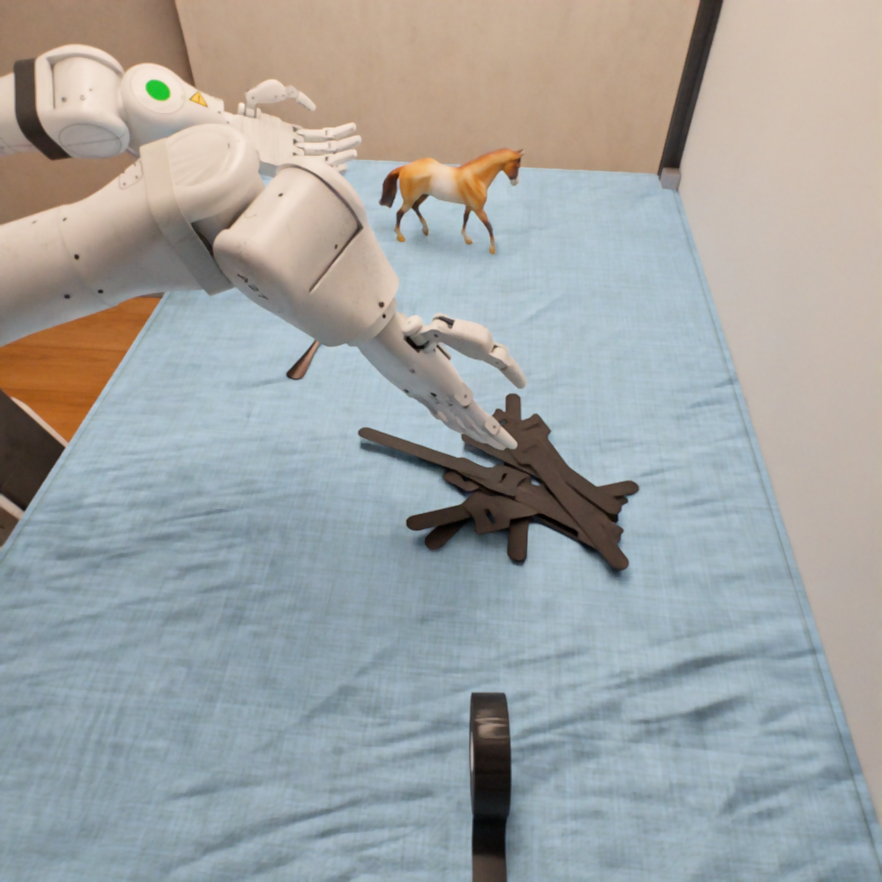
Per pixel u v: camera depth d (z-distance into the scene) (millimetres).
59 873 489
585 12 1561
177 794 525
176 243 493
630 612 635
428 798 524
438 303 972
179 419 807
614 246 1081
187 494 729
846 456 596
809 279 689
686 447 781
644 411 821
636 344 910
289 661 600
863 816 518
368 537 692
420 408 823
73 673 592
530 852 500
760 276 815
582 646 612
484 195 992
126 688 583
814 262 681
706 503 725
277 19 1618
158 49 1858
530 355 893
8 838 504
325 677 590
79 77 769
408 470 754
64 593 646
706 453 775
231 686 584
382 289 517
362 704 574
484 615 632
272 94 882
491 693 513
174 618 628
